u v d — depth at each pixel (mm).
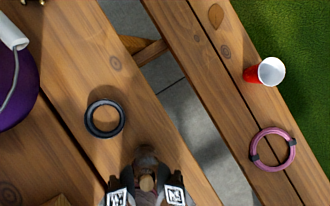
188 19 594
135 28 1006
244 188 1112
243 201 1116
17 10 269
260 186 646
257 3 1064
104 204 164
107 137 277
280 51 1092
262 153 641
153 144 297
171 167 302
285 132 637
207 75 609
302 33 1099
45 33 274
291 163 653
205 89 610
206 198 310
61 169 286
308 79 1117
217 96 615
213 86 612
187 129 1061
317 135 1141
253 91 626
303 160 656
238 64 617
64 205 275
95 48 282
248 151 635
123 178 195
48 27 274
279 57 1093
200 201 309
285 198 657
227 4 603
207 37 614
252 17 1065
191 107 1057
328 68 1125
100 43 282
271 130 622
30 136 279
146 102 293
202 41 601
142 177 200
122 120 286
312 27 1103
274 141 643
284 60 1097
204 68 606
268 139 640
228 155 1092
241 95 629
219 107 618
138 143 295
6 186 280
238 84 620
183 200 169
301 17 1093
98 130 285
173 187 172
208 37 608
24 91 240
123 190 172
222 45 608
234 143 629
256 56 621
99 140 289
